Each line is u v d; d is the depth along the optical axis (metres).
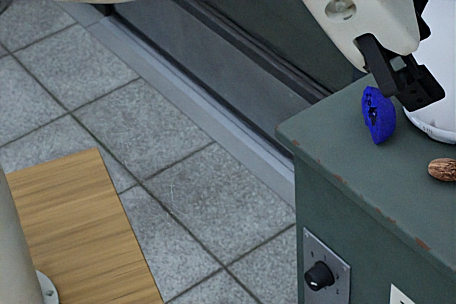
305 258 1.112
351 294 1.063
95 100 2.207
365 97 0.987
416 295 0.946
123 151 2.071
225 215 1.909
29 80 2.281
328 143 0.977
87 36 2.397
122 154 2.064
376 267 0.988
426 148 0.961
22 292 0.976
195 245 1.856
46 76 2.288
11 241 0.933
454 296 0.890
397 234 0.896
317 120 1.005
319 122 1.002
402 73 0.681
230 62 2.025
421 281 0.926
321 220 1.042
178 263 1.825
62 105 2.203
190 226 1.894
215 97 2.176
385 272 0.977
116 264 1.084
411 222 0.890
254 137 2.066
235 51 1.983
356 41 0.667
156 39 2.290
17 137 2.131
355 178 0.937
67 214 1.148
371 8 0.638
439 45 0.899
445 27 0.889
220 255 1.832
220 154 2.041
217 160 2.028
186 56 2.193
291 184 1.955
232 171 2.000
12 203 0.931
